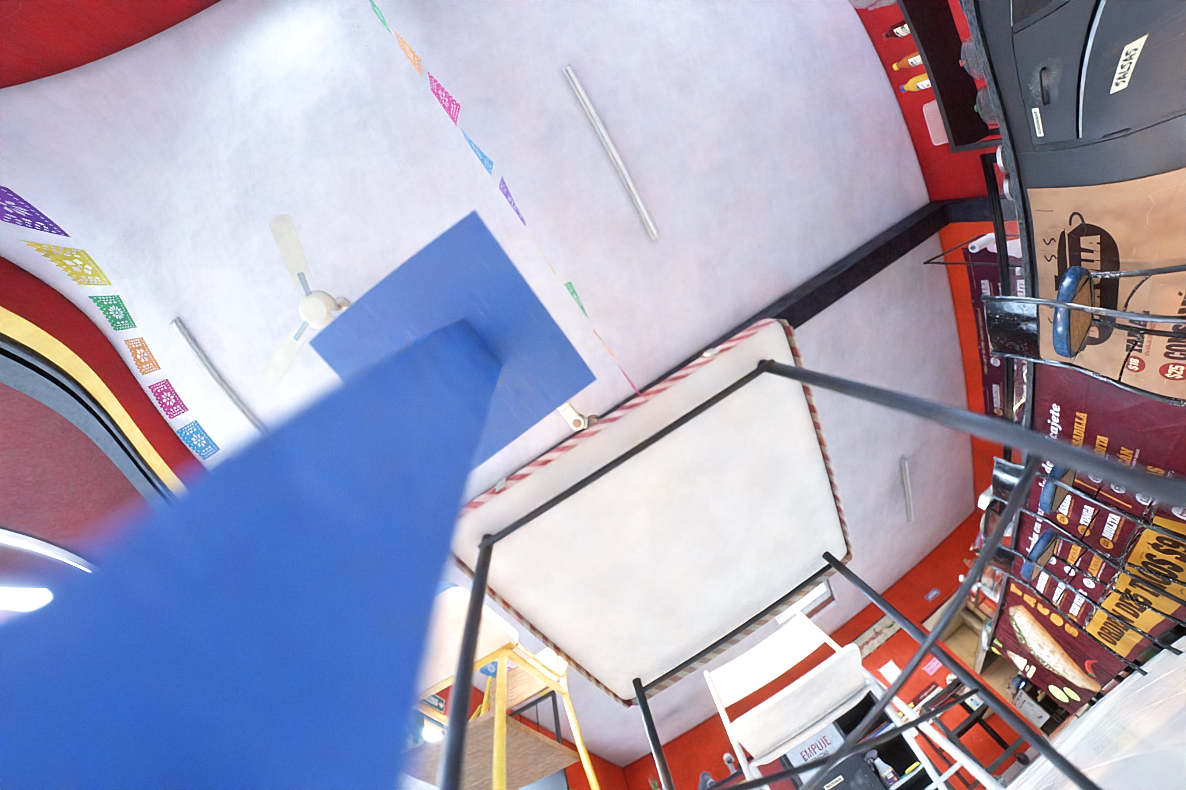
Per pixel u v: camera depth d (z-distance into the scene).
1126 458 1.157
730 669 1.157
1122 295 0.936
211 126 1.500
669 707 4.415
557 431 2.774
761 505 0.841
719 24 2.106
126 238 1.511
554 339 0.605
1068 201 0.969
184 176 1.540
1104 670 1.617
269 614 0.078
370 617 0.107
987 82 0.964
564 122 2.116
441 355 0.351
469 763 0.679
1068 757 0.940
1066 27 0.714
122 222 1.476
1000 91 0.958
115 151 1.365
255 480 0.098
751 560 0.895
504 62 1.908
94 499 1.715
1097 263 0.979
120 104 1.317
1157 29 0.641
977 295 3.157
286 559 0.093
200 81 1.386
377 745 0.079
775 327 0.697
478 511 0.657
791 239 2.770
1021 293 2.701
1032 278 1.300
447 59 1.818
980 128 1.454
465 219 0.512
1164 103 0.670
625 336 2.676
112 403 1.577
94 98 1.291
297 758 0.059
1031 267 1.277
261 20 1.378
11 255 1.385
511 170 2.134
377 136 1.866
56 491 1.593
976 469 4.559
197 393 1.979
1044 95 0.830
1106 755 0.623
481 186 2.120
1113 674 1.570
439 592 0.145
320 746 0.066
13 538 1.482
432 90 1.708
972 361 3.682
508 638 0.828
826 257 2.903
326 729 0.071
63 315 1.446
